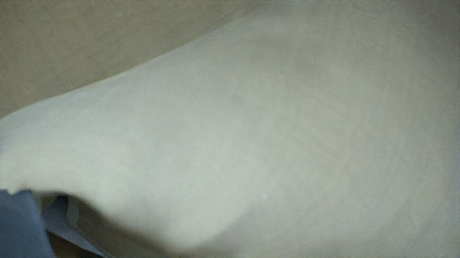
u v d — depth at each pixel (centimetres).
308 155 16.5
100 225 27.0
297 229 16.5
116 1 28.6
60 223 28.7
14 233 10.6
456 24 24.2
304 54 19.3
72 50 28.7
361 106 18.8
